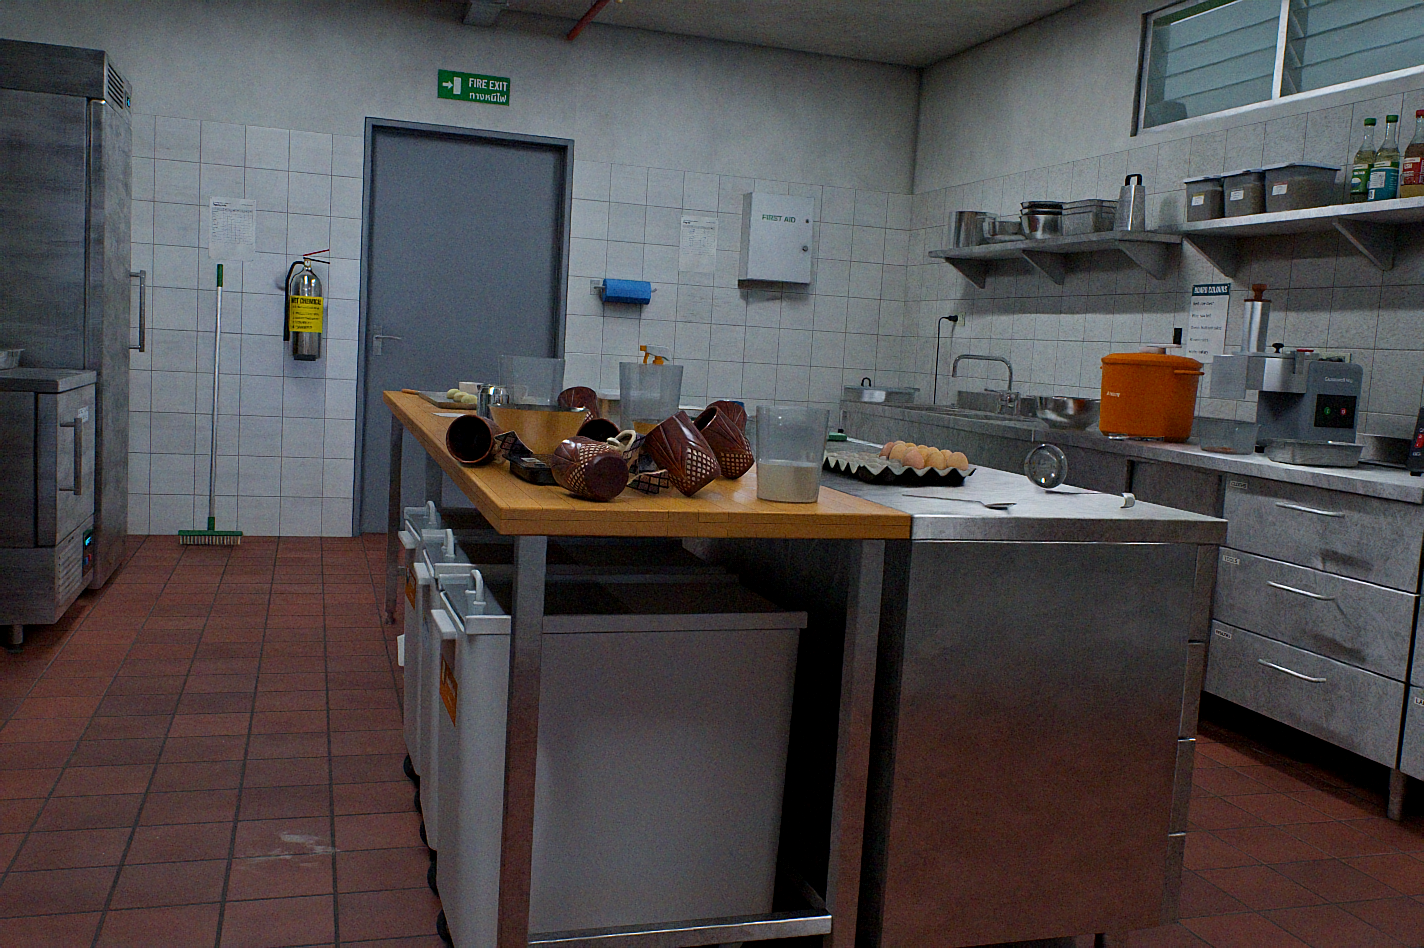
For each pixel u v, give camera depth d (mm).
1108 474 4235
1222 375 3875
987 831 2009
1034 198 5929
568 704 1961
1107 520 2010
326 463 6345
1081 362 5532
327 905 2356
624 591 2234
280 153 6112
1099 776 2063
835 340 7104
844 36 6465
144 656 3974
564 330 6632
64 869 2440
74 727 3265
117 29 5838
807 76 6874
